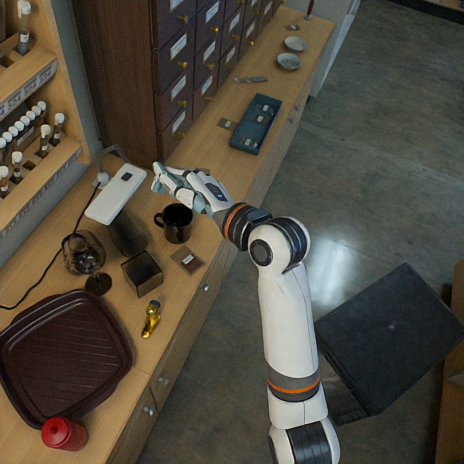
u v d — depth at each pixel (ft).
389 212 8.107
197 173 1.893
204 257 3.645
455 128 9.965
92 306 3.229
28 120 2.460
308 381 1.690
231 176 4.248
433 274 7.382
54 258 3.443
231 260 6.183
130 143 3.863
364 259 7.385
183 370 5.884
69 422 2.314
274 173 7.410
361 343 5.005
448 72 11.449
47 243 3.536
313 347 1.694
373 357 4.921
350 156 8.902
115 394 2.913
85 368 2.960
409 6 13.490
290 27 6.103
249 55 5.541
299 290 1.612
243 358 6.088
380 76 10.837
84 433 2.624
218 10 3.681
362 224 7.847
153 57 2.980
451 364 5.790
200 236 3.769
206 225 3.849
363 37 11.926
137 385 2.967
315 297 6.819
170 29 2.946
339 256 7.355
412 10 13.446
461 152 9.463
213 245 3.730
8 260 3.399
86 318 3.187
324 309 6.714
